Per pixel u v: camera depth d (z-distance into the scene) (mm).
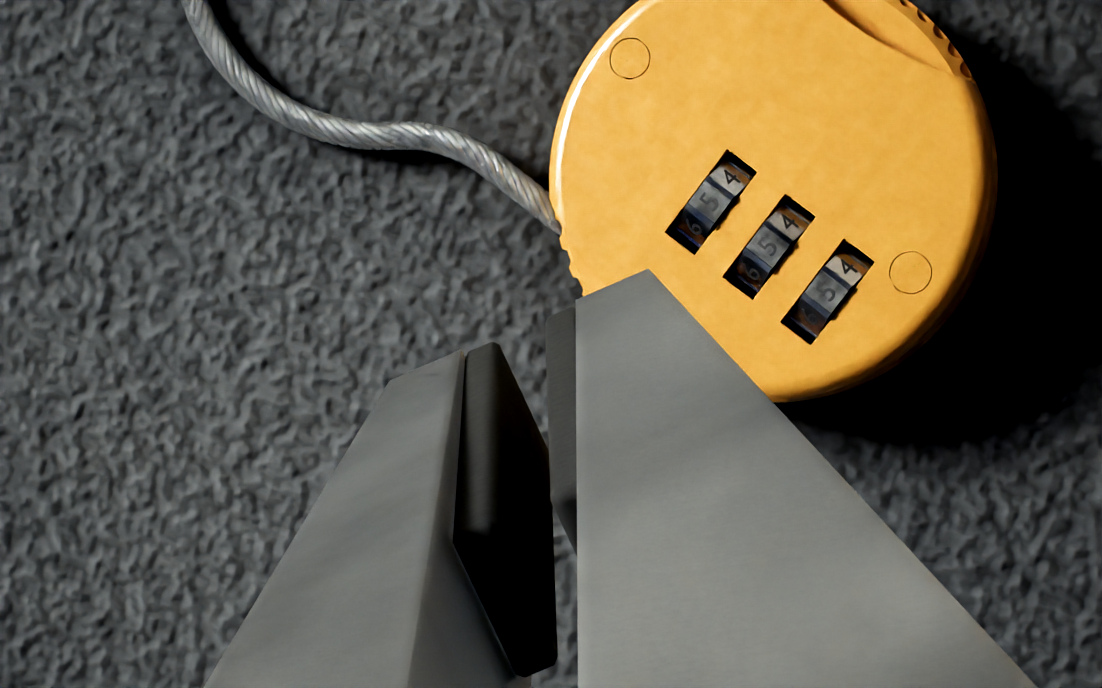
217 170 281
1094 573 266
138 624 281
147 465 281
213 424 280
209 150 281
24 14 285
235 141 281
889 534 103
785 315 259
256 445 280
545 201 270
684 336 145
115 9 283
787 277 259
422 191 277
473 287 276
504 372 162
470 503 138
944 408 269
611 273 263
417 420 153
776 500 113
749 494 115
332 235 279
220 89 281
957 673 88
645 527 117
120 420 282
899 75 258
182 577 281
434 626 121
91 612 282
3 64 285
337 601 126
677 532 114
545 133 275
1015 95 268
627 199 263
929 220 256
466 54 277
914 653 92
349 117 279
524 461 154
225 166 281
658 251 262
